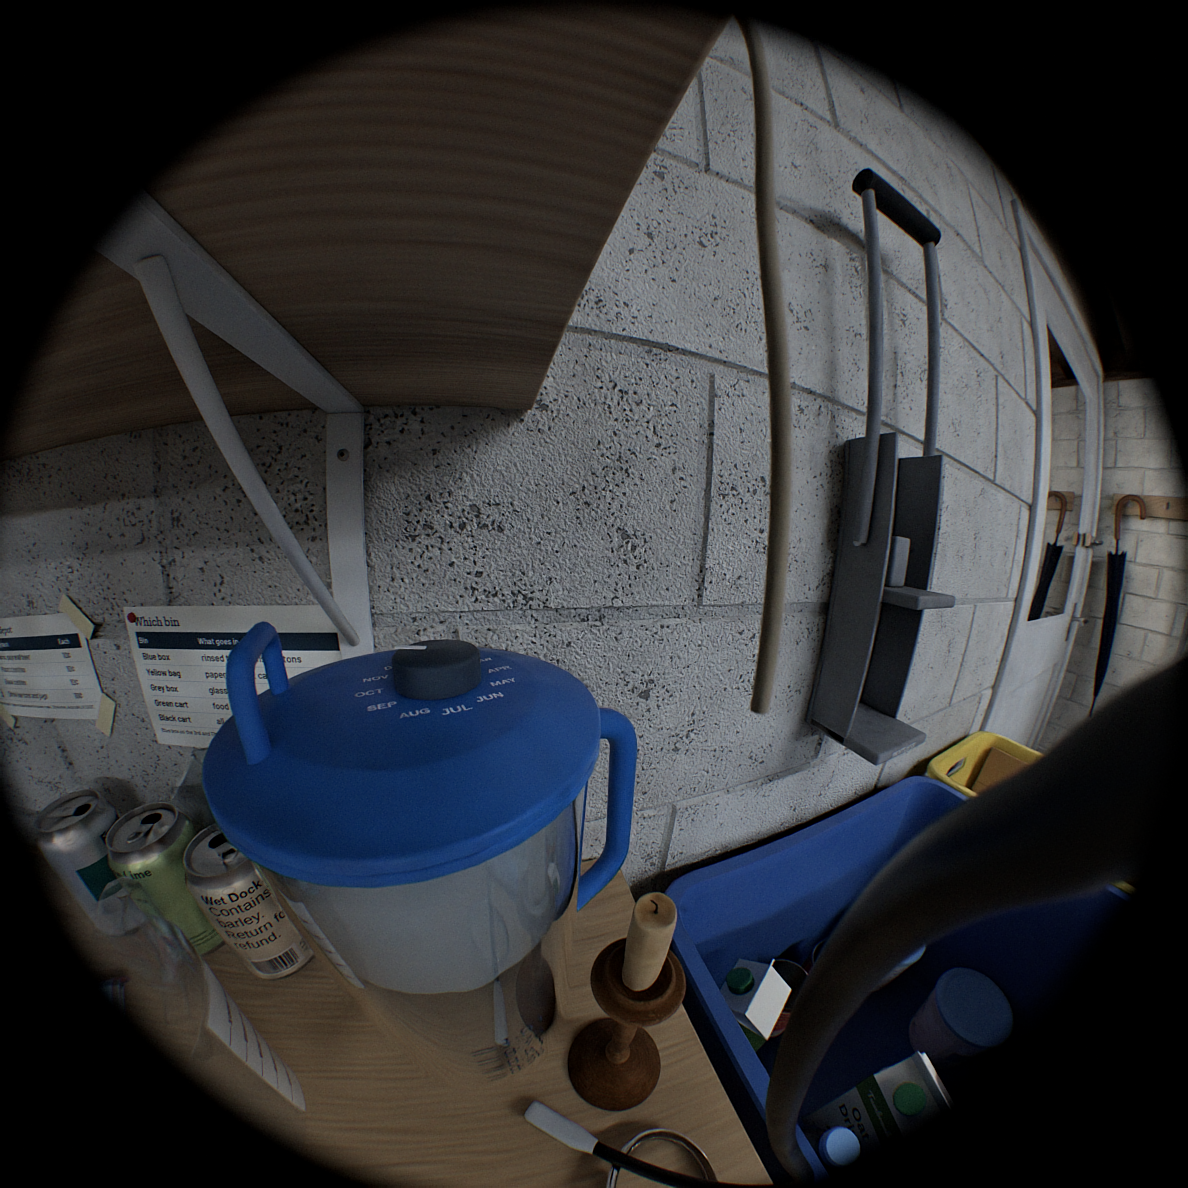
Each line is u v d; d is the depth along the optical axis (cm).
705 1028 22.4
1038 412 42.3
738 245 22.3
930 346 25.1
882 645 34.8
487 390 18.0
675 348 23.5
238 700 7.3
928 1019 24.7
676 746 31.5
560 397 22.4
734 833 37.6
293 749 8.3
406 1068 12.9
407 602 22.8
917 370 30.5
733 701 32.2
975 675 51.3
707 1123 10.6
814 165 21.6
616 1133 10.5
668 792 32.8
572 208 6.0
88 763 16.8
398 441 20.4
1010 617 52.8
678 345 23.3
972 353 33.3
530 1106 11.5
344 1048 13.1
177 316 5.2
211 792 6.7
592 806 30.7
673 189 19.8
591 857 32.3
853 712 29.8
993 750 50.3
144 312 5.8
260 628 9.7
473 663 12.7
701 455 26.4
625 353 23.0
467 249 7.2
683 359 24.2
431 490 21.7
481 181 5.0
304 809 6.7
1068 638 83.8
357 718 10.2
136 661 17.2
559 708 12.5
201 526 17.6
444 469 21.6
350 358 12.6
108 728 17.0
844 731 30.7
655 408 24.2
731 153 19.8
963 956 29.4
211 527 17.9
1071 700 85.5
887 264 26.5
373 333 10.9
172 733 19.0
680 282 22.1
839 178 22.5
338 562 20.3
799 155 21.0
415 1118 10.2
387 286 8.3
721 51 15.8
